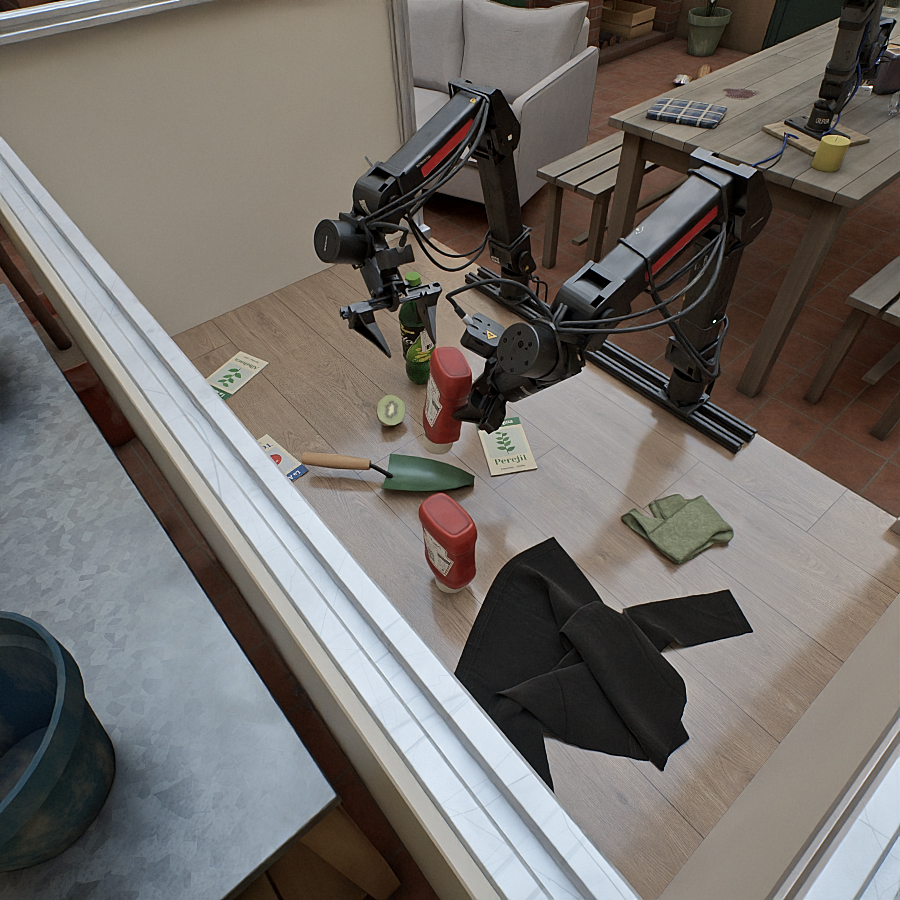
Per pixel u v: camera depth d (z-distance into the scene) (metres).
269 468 0.270
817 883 0.164
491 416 0.781
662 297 2.529
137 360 0.324
